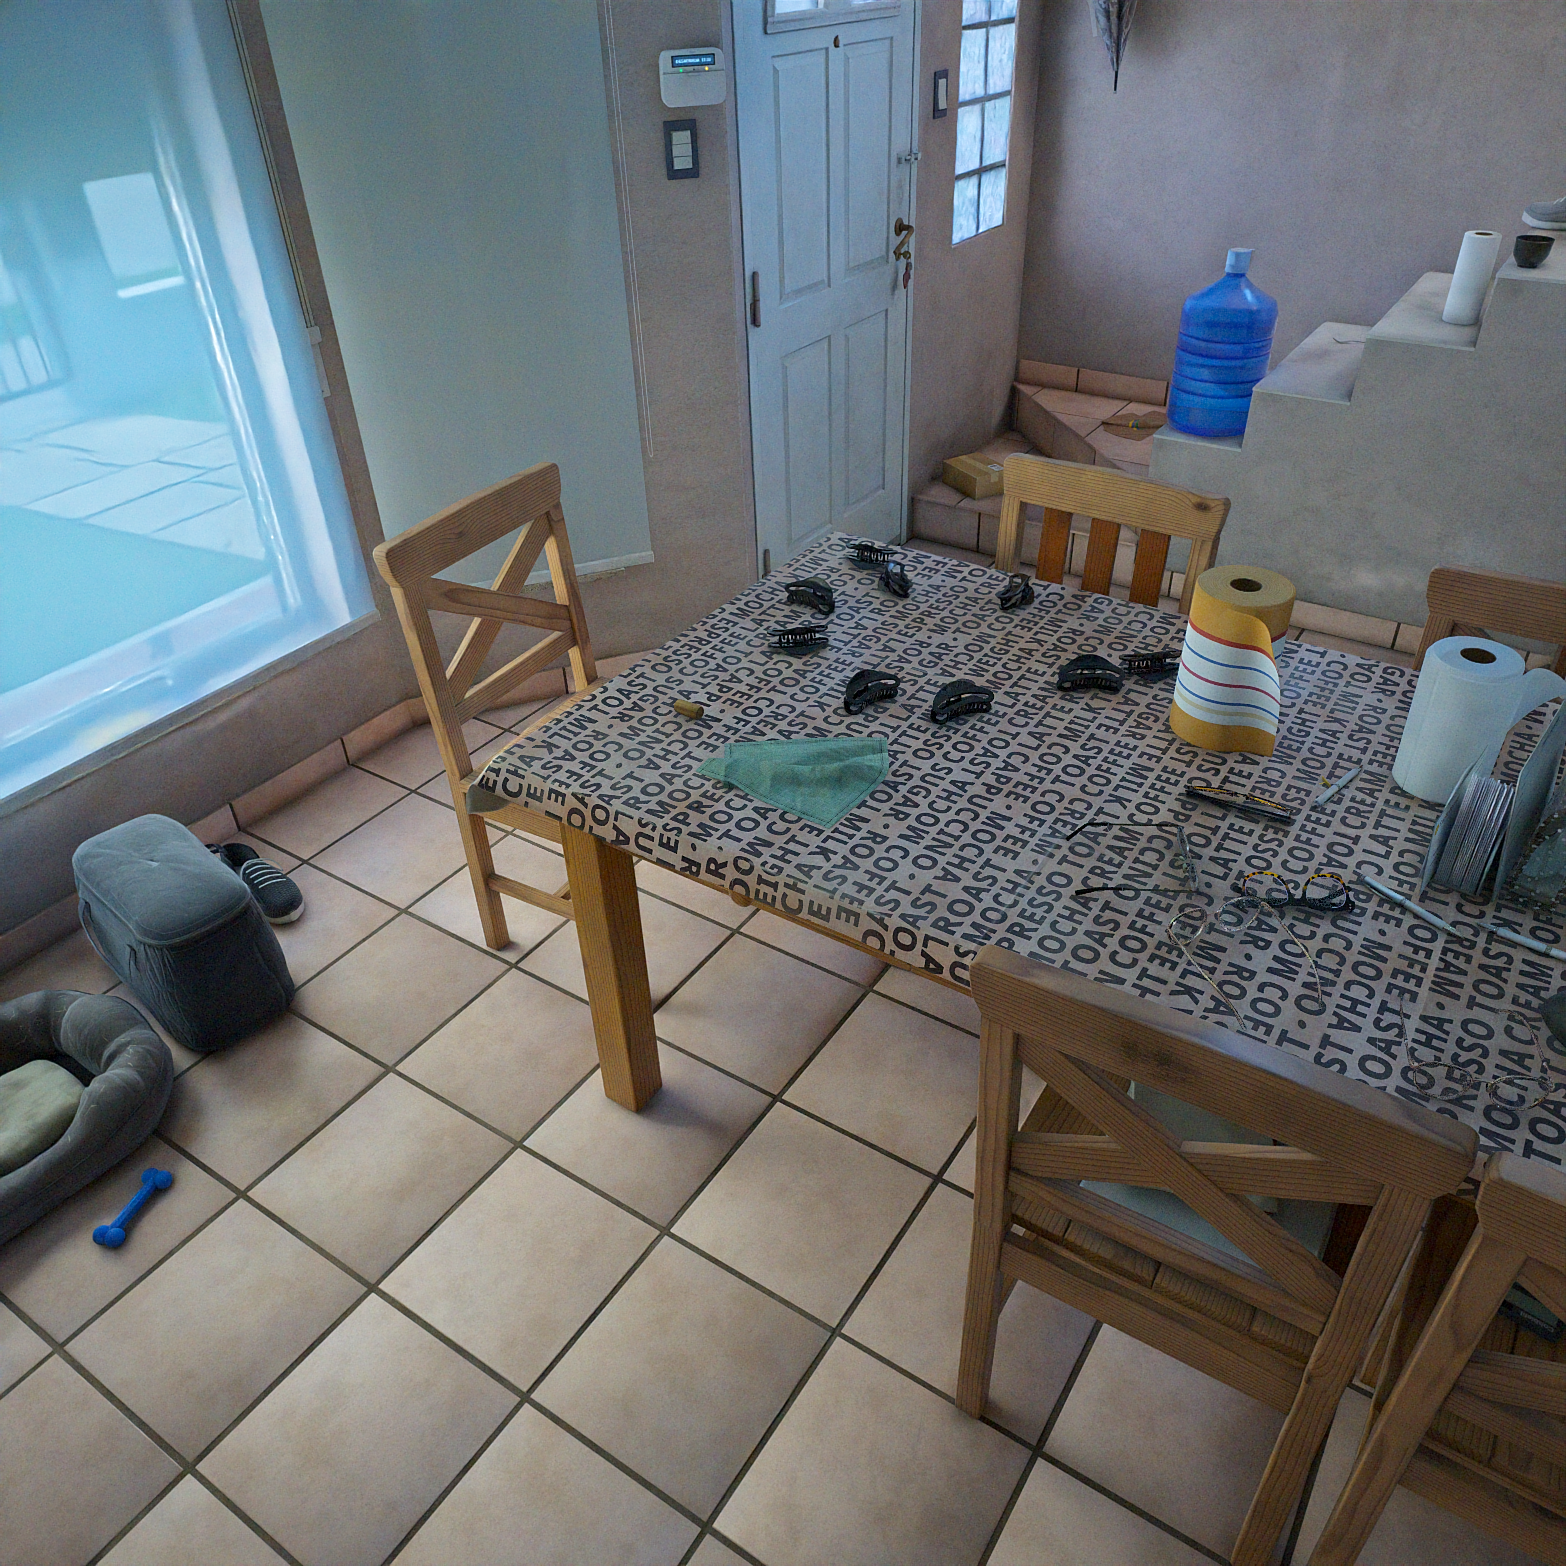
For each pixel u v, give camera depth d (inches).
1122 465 154.68
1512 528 128.75
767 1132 87.41
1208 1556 64.34
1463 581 76.24
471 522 88.96
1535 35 131.20
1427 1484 52.19
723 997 98.47
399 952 103.72
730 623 85.21
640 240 115.09
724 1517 66.41
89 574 97.18
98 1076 86.07
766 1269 78.55
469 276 109.85
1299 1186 46.94
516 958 102.76
